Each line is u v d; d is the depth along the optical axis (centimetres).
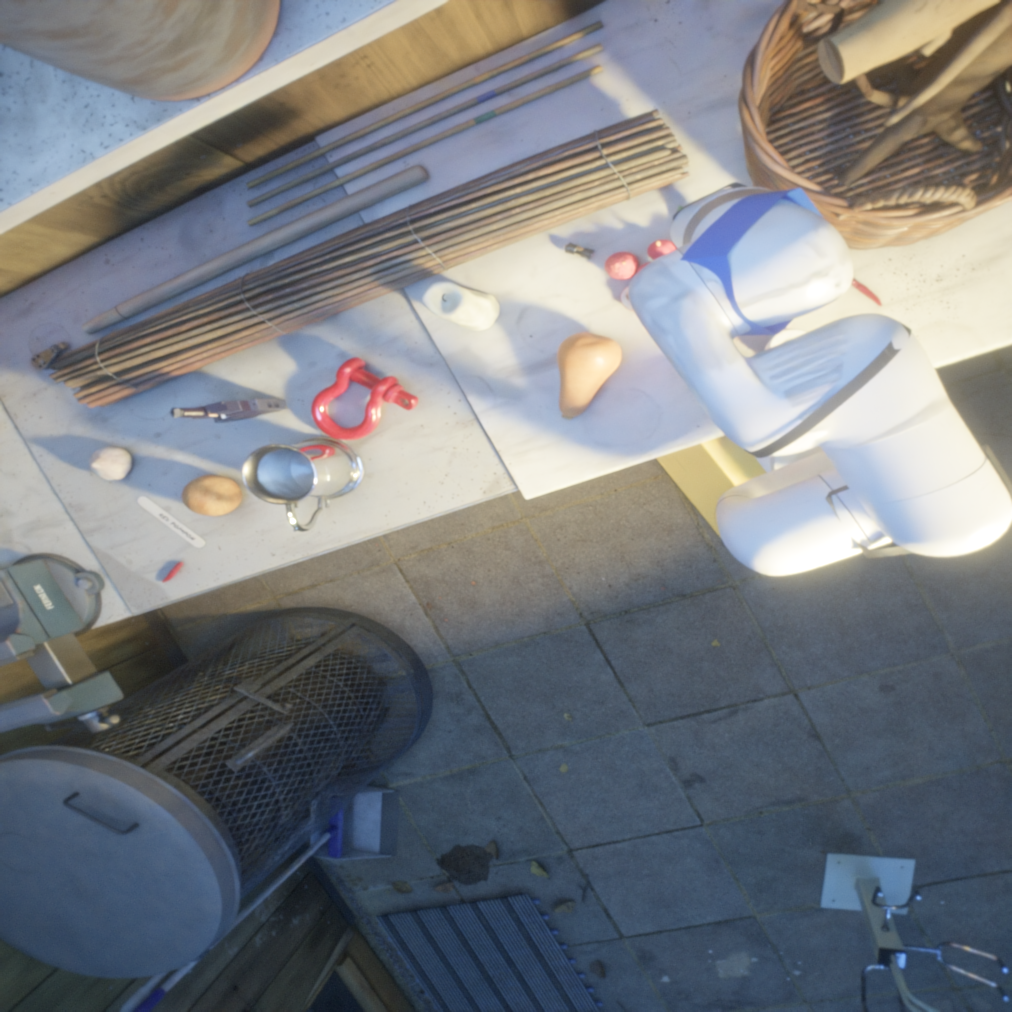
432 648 213.1
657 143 80.4
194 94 36.8
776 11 66.6
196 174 96.6
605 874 216.6
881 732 192.5
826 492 60.2
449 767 219.5
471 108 92.3
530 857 220.5
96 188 91.4
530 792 216.0
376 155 95.8
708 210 51.2
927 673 187.2
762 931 210.8
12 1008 144.7
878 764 194.4
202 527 112.6
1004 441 173.0
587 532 197.2
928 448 48.5
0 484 118.8
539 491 100.6
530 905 221.7
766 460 105.2
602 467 98.2
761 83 71.5
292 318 95.9
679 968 218.4
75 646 117.5
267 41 35.9
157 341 99.0
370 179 96.6
